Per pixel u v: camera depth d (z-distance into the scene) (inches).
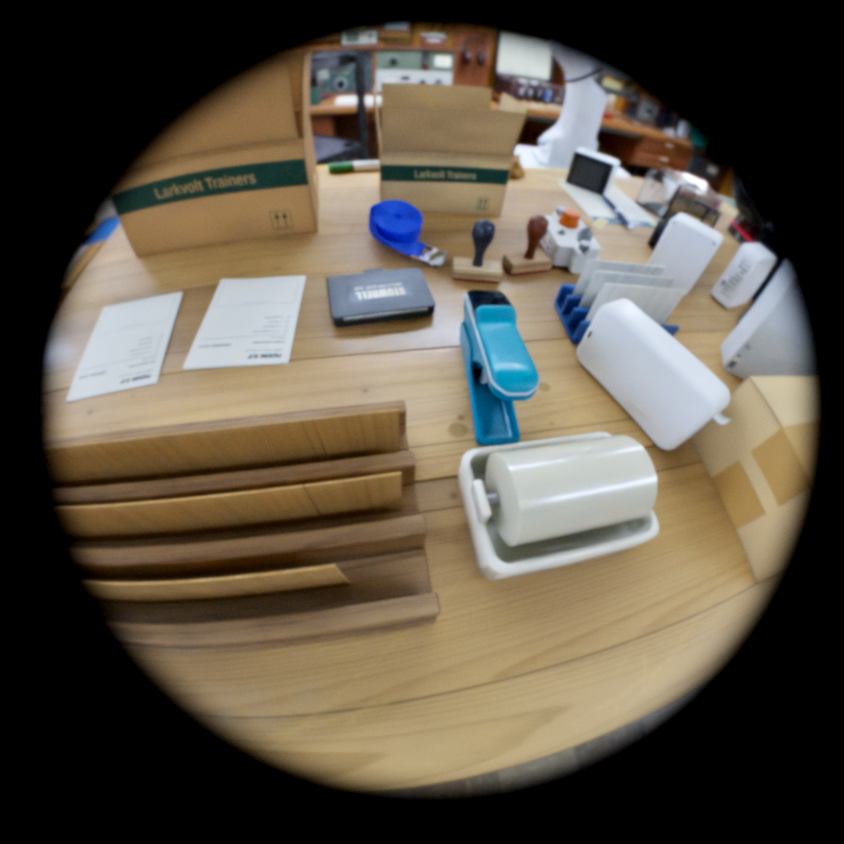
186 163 14.01
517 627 8.14
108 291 15.08
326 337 13.73
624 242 20.81
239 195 15.99
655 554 9.35
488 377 9.21
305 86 14.23
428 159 18.35
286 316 14.25
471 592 8.59
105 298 14.74
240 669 7.13
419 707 7.01
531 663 7.66
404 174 18.87
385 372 12.82
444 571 8.86
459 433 11.42
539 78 81.45
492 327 10.47
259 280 15.71
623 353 11.54
